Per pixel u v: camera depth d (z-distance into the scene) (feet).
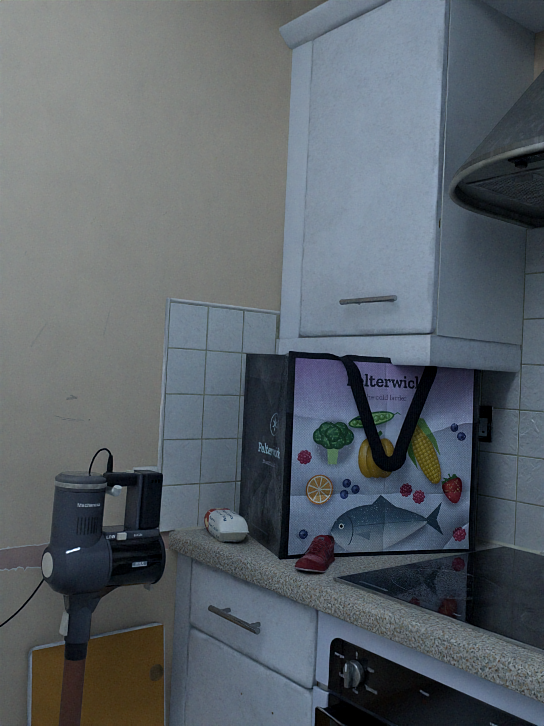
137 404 5.065
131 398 5.035
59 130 4.696
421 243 4.722
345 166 5.320
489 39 4.984
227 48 5.515
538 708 3.023
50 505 4.680
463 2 4.800
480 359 4.954
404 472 4.854
